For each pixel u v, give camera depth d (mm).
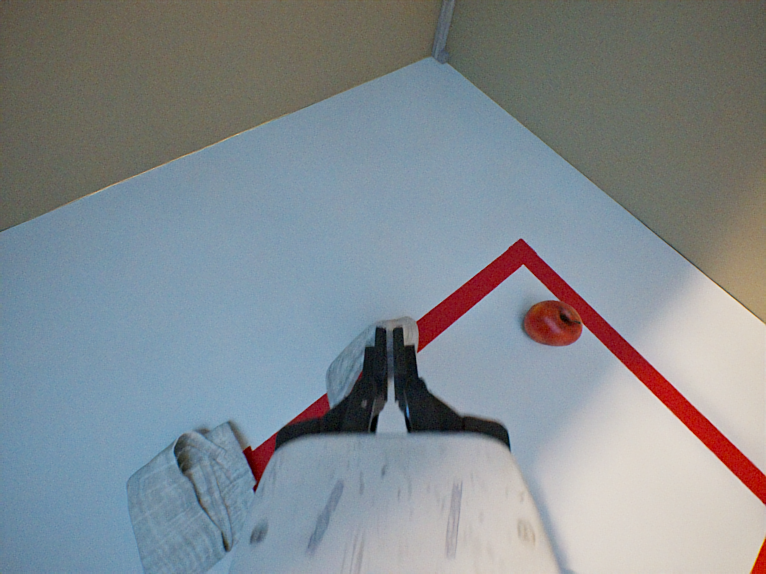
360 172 454
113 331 326
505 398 340
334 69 480
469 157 491
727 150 351
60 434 284
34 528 255
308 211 416
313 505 83
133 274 354
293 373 328
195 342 330
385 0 444
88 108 322
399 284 385
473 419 121
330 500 84
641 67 369
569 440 329
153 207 393
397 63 556
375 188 445
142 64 323
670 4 322
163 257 367
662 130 388
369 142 482
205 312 345
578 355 370
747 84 311
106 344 320
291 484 89
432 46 580
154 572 242
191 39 333
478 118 534
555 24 415
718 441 345
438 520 78
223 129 439
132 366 314
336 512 81
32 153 322
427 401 122
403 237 414
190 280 358
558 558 285
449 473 89
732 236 392
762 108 312
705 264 435
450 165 480
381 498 83
